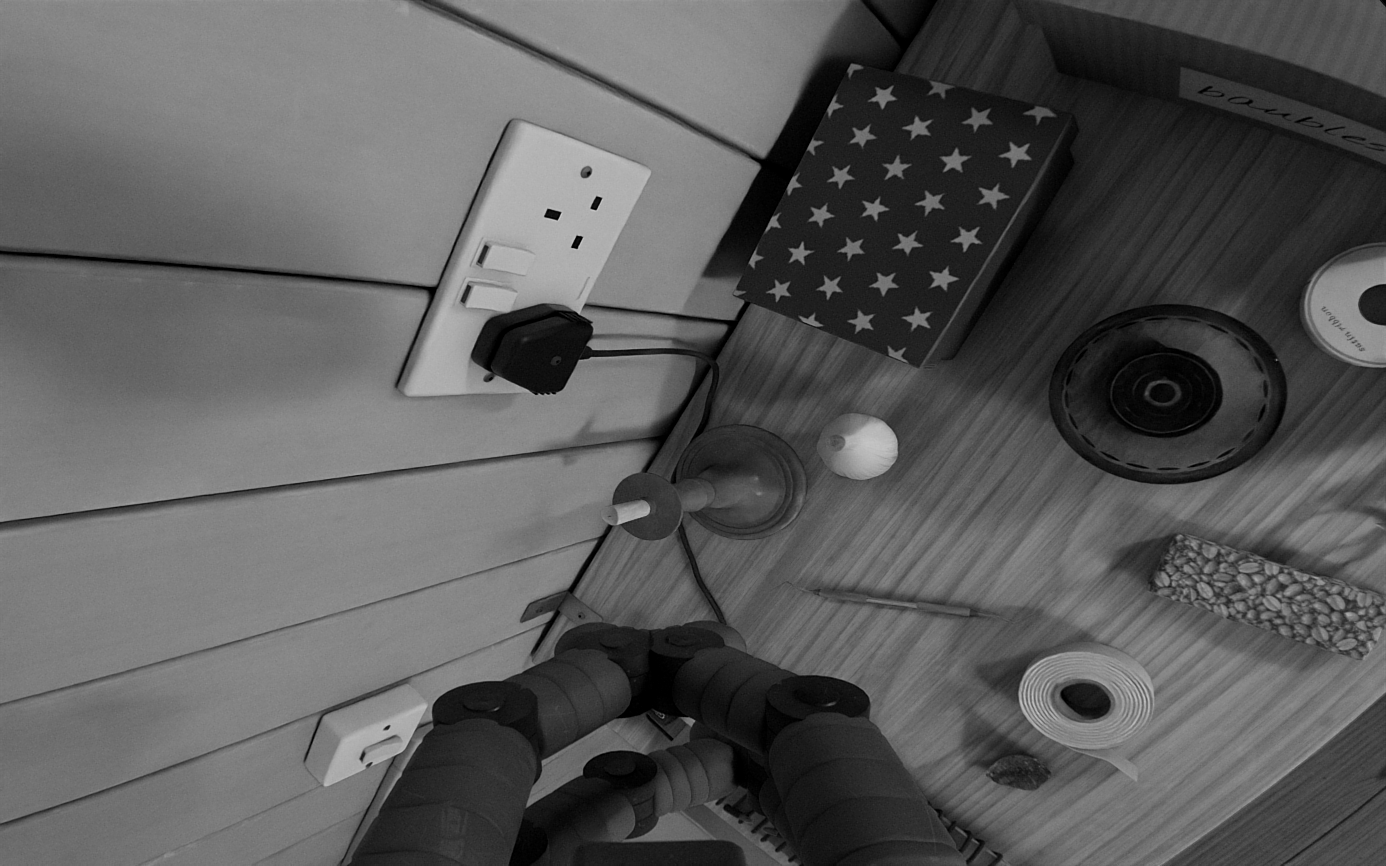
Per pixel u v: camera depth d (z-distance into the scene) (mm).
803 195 411
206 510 305
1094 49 345
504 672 678
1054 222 416
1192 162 374
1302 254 352
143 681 342
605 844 58
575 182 322
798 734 117
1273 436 370
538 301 357
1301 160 345
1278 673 376
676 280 450
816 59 400
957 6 426
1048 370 428
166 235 221
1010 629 456
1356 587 348
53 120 176
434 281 315
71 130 181
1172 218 383
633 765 160
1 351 205
